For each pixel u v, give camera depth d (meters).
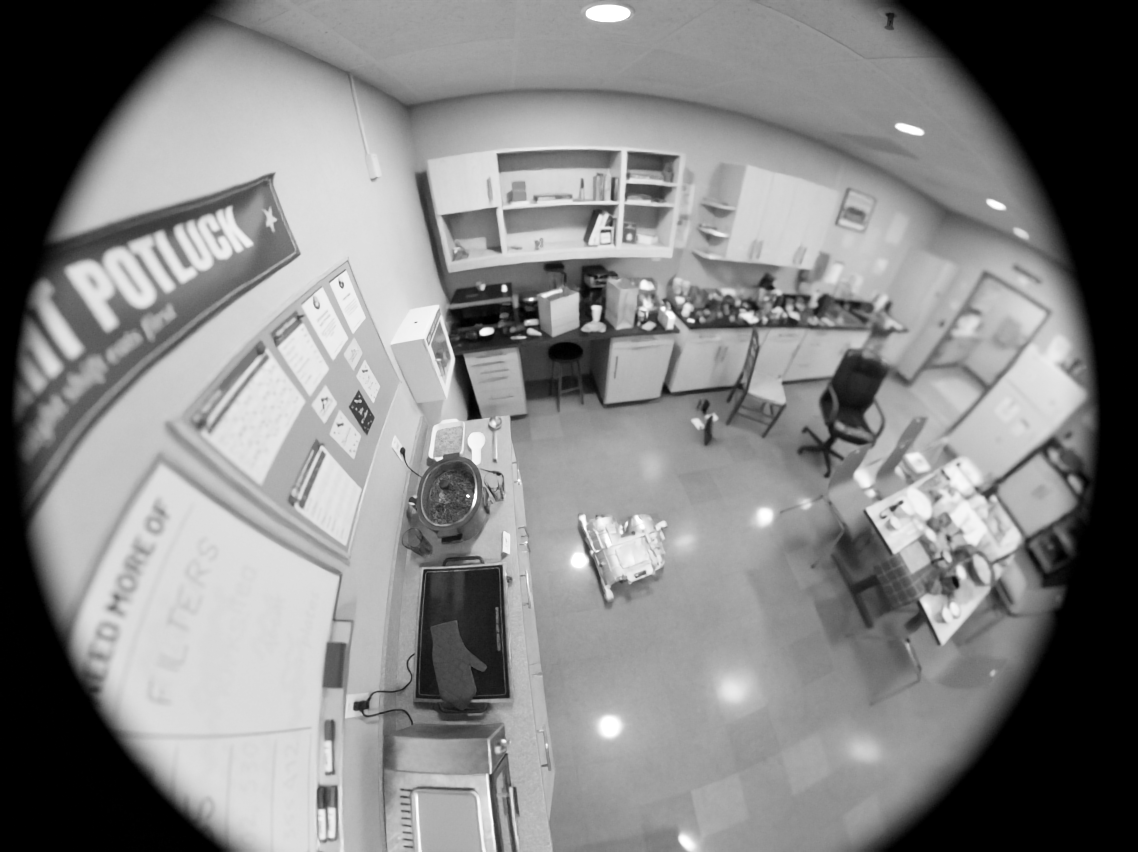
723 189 1.961
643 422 2.845
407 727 0.625
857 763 0.753
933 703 0.790
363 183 0.976
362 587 0.807
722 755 1.021
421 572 1.052
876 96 0.552
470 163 1.520
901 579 0.979
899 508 1.172
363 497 0.911
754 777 0.891
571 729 1.223
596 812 0.885
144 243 0.218
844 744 0.865
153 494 0.251
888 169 1.592
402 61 0.728
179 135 0.212
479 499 1.124
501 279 2.470
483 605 0.967
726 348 2.595
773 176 1.671
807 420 2.768
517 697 0.778
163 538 0.253
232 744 0.217
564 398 3.124
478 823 0.381
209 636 0.279
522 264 2.398
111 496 0.185
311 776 0.322
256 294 0.509
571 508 2.246
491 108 1.474
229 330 0.438
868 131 0.963
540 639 1.598
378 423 1.104
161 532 0.252
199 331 0.363
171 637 0.212
